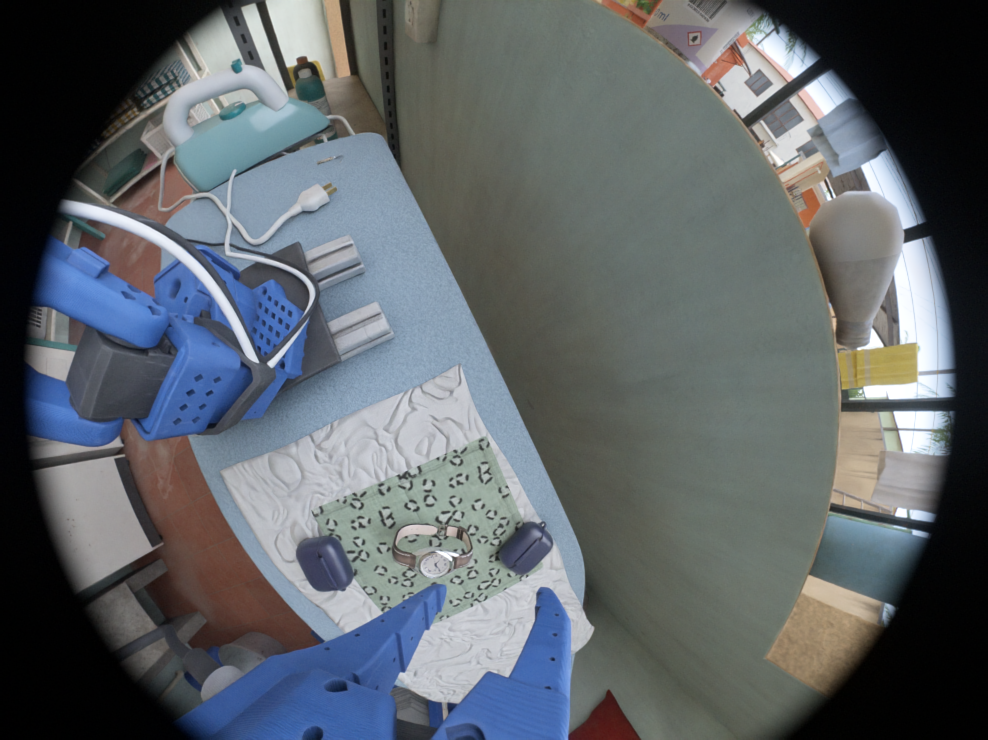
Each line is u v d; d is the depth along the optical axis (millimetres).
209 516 642
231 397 76
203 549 593
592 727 275
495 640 199
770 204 58
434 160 372
